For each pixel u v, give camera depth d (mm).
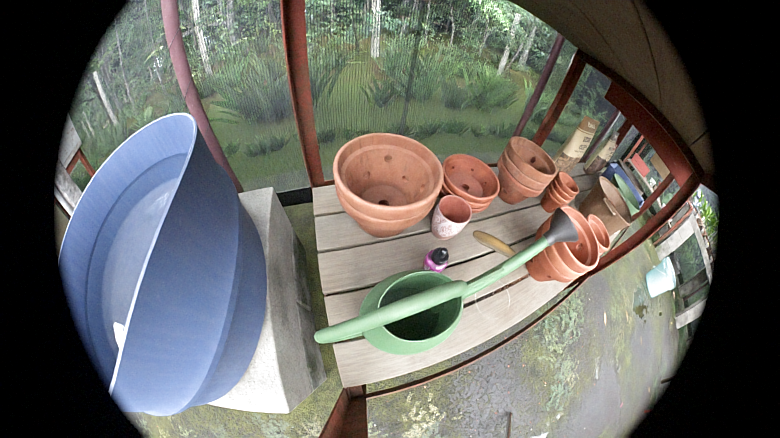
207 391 119
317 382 379
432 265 420
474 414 411
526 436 308
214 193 187
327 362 508
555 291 429
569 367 465
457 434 366
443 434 370
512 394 442
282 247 445
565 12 146
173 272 101
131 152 186
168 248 98
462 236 516
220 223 189
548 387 431
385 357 334
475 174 565
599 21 88
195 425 205
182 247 116
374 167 489
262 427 315
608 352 452
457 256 480
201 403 115
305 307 541
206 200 164
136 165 210
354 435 146
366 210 338
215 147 462
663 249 770
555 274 351
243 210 298
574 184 516
